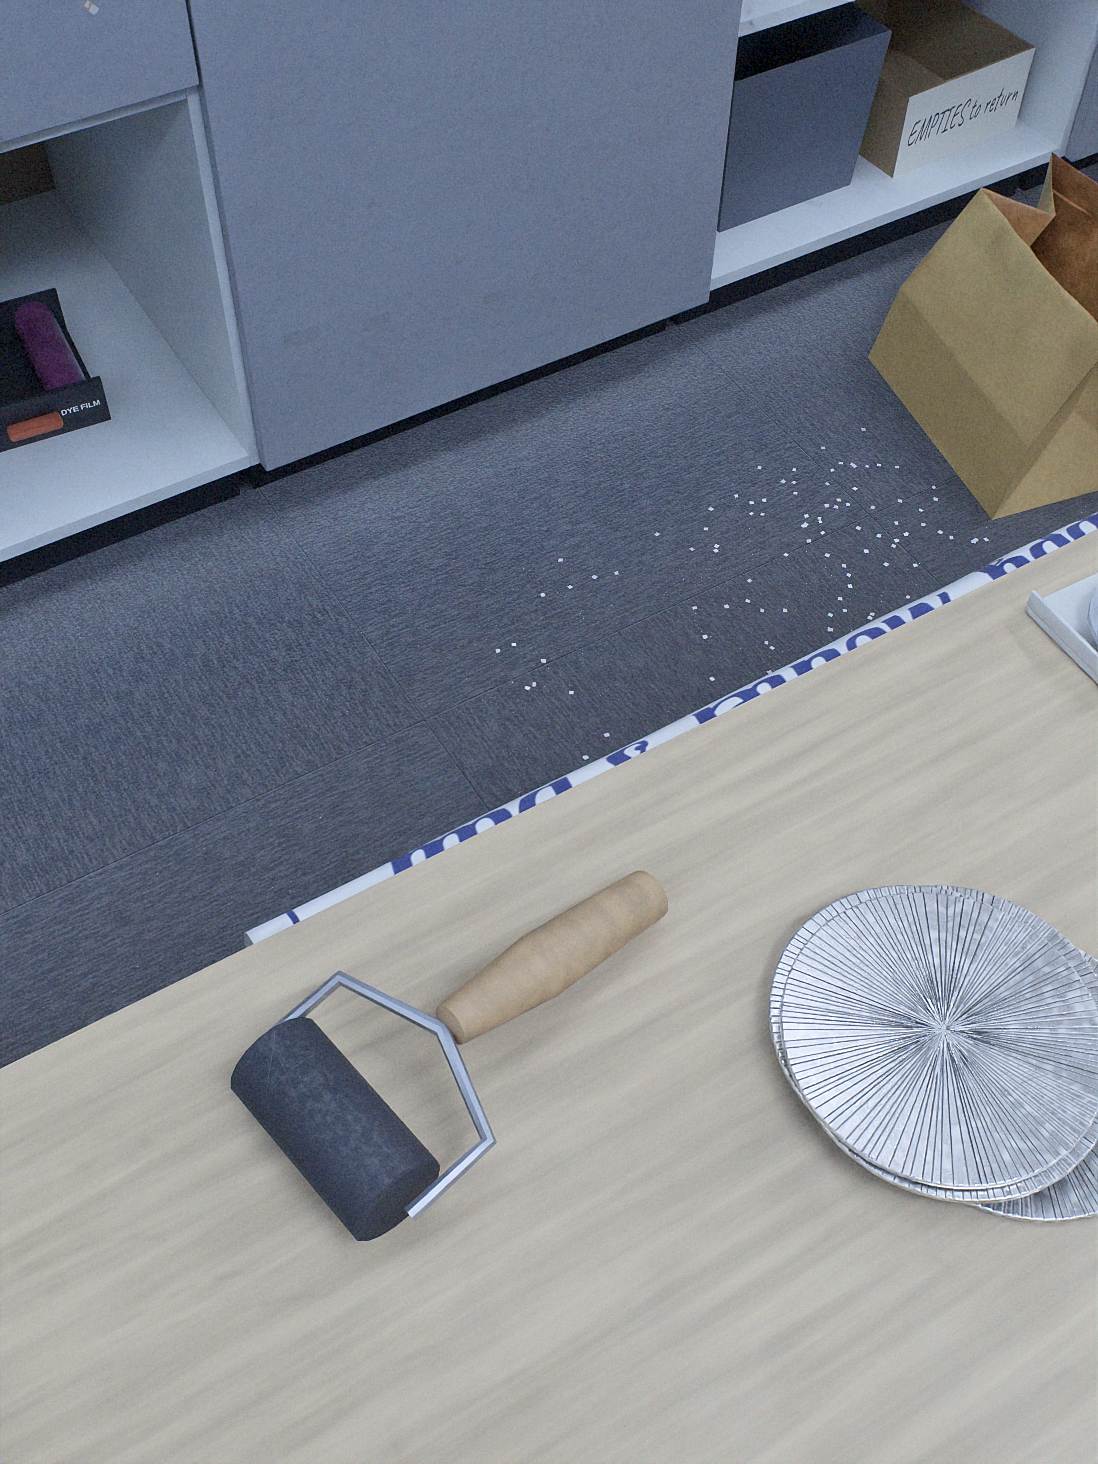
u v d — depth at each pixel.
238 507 1.934
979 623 0.635
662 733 0.679
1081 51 2.150
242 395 1.768
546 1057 0.516
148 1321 0.463
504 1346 0.461
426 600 1.849
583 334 1.964
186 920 1.583
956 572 1.895
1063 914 0.554
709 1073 0.514
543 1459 0.442
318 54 1.507
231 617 1.826
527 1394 0.453
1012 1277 0.476
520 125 1.692
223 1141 0.496
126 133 1.721
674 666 1.797
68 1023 1.511
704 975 0.536
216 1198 0.485
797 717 0.604
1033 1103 0.493
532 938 0.512
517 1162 0.495
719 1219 0.485
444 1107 0.505
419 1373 0.456
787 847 0.568
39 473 1.807
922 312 2.018
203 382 1.878
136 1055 0.513
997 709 0.608
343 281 1.709
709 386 2.088
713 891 0.556
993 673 0.619
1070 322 1.832
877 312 2.190
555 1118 0.504
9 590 1.844
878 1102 0.492
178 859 1.626
